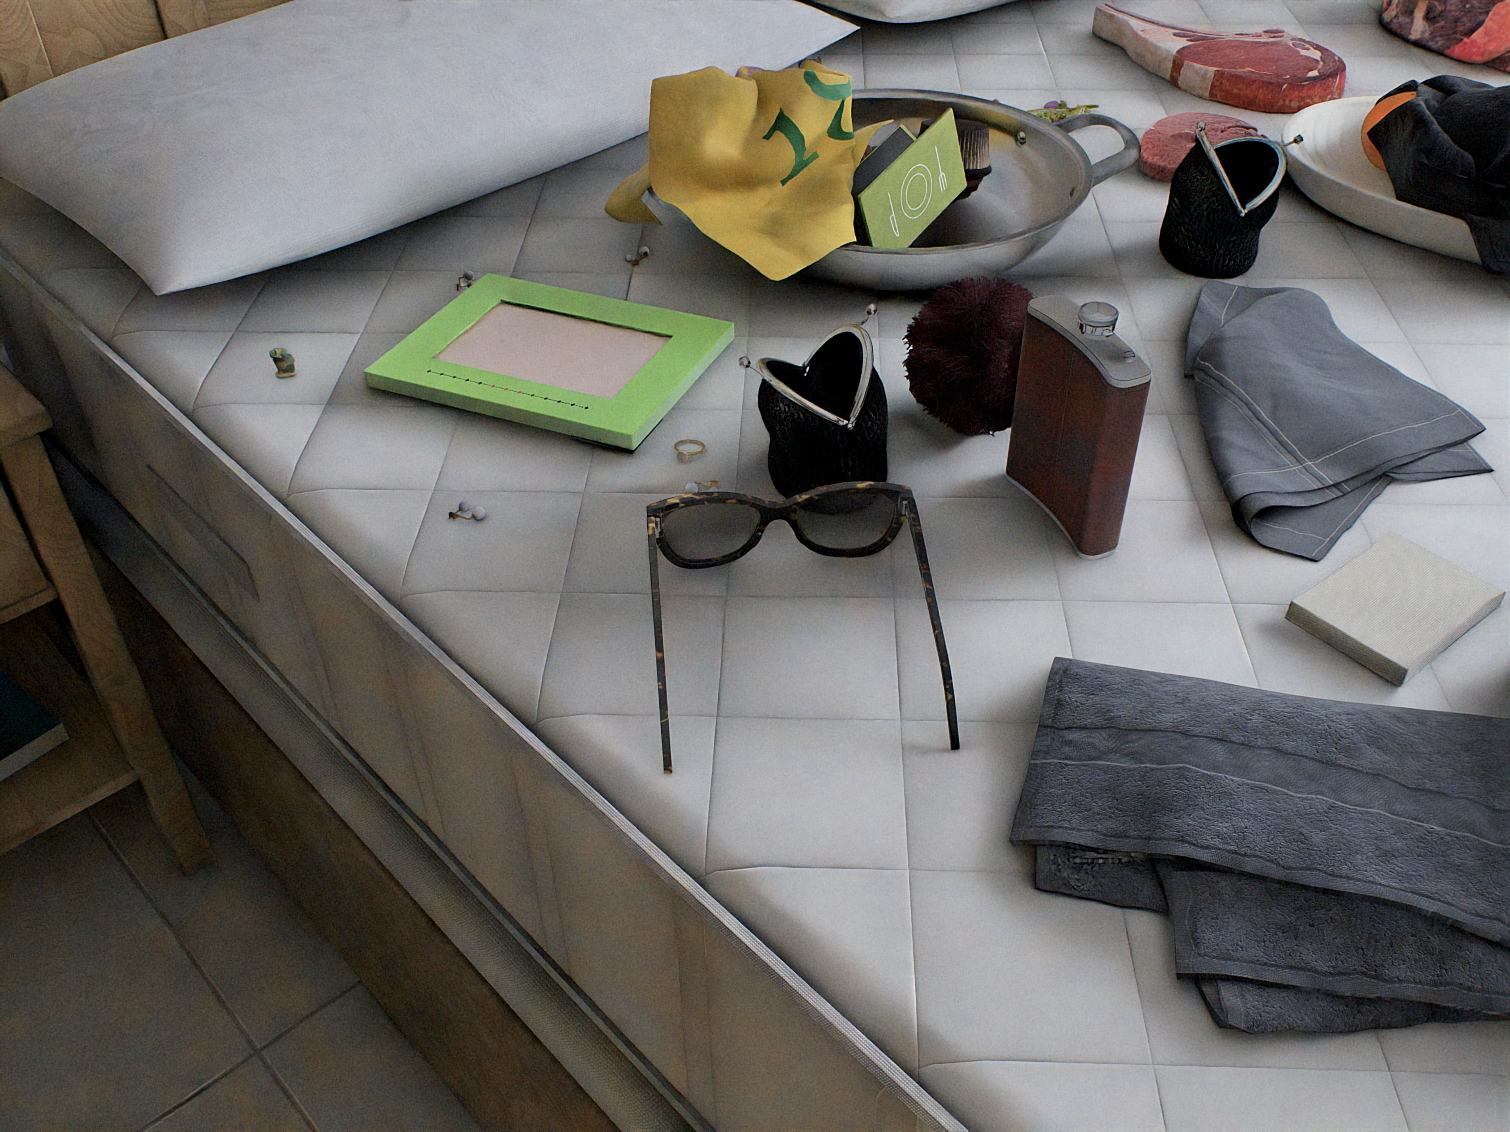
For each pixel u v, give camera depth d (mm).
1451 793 613
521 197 1160
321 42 1091
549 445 882
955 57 1397
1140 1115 534
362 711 904
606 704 706
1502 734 632
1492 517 816
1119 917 603
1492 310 1000
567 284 1044
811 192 1020
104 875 1364
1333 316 996
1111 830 616
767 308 1013
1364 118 1202
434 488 848
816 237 963
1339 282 1034
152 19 1292
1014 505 829
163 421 955
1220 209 1002
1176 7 1505
